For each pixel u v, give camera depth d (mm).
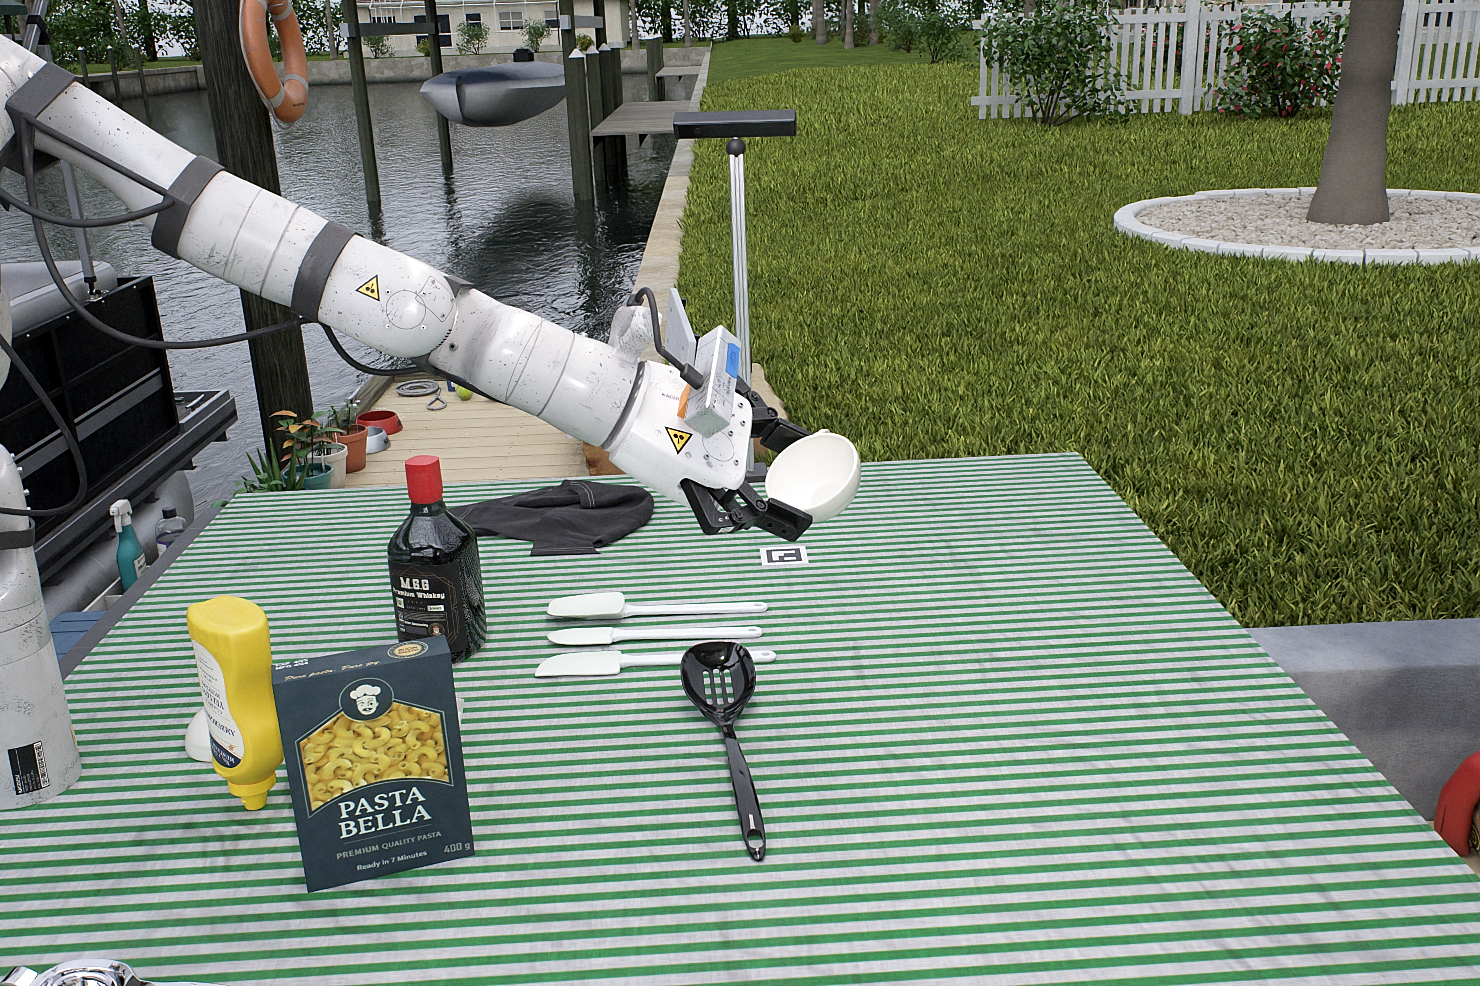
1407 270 5861
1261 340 4852
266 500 1974
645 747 1261
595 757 1247
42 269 5107
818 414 4846
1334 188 7139
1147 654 1407
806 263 7665
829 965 962
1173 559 1646
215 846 1131
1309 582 3029
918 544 1721
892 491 1916
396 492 1988
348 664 1028
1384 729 2545
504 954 986
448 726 1061
